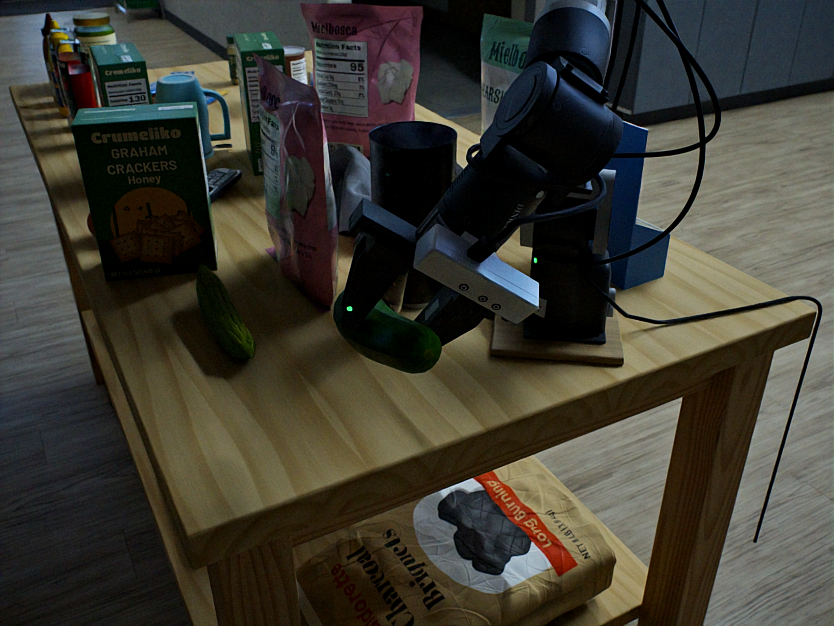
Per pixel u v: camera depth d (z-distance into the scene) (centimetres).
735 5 403.7
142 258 102.3
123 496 183.0
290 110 89.7
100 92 126.3
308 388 82.6
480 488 131.9
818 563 165.5
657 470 190.1
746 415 103.8
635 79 395.8
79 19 177.9
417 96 470.8
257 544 69.0
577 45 55.3
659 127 418.7
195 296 99.5
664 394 97.4
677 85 408.9
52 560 166.7
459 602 113.5
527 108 52.2
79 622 153.4
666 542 117.9
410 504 130.4
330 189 91.3
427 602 114.2
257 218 120.1
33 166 370.4
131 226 99.9
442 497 131.1
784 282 271.0
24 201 334.2
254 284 102.1
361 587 119.2
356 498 72.3
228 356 87.8
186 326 93.3
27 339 241.1
